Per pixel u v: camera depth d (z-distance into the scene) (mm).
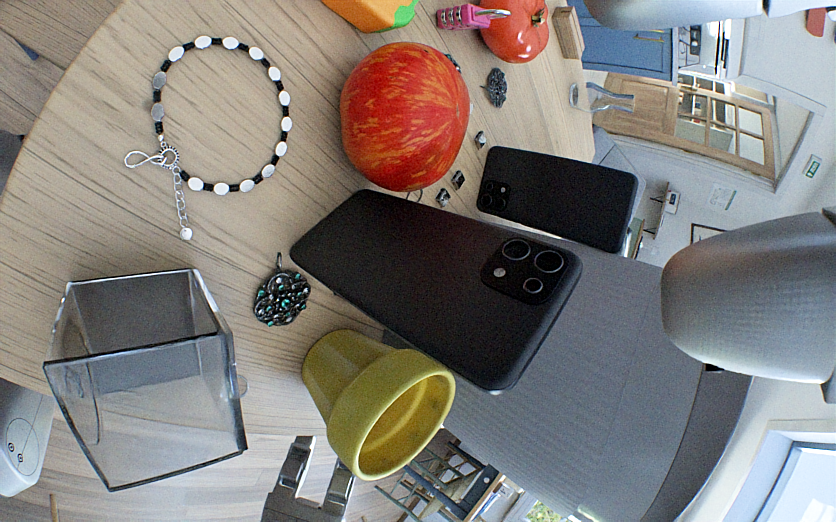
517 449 203
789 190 1422
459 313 129
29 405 138
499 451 219
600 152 868
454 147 181
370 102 158
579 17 1252
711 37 886
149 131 119
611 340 180
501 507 2462
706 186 2245
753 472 1021
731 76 964
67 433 537
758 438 1165
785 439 947
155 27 98
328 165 205
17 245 78
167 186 136
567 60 417
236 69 139
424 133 163
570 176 272
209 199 156
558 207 283
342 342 239
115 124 104
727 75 974
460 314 129
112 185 113
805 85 732
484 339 118
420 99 154
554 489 182
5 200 68
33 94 315
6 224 71
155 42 102
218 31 122
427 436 244
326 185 209
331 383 209
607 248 254
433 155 173
